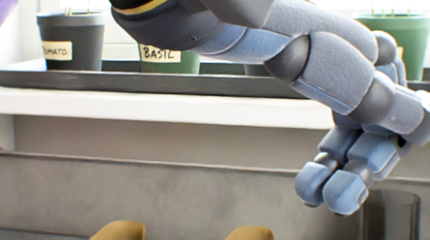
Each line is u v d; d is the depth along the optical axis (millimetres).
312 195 396
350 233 984
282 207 1006
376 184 964
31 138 1131
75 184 1095
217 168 1037
